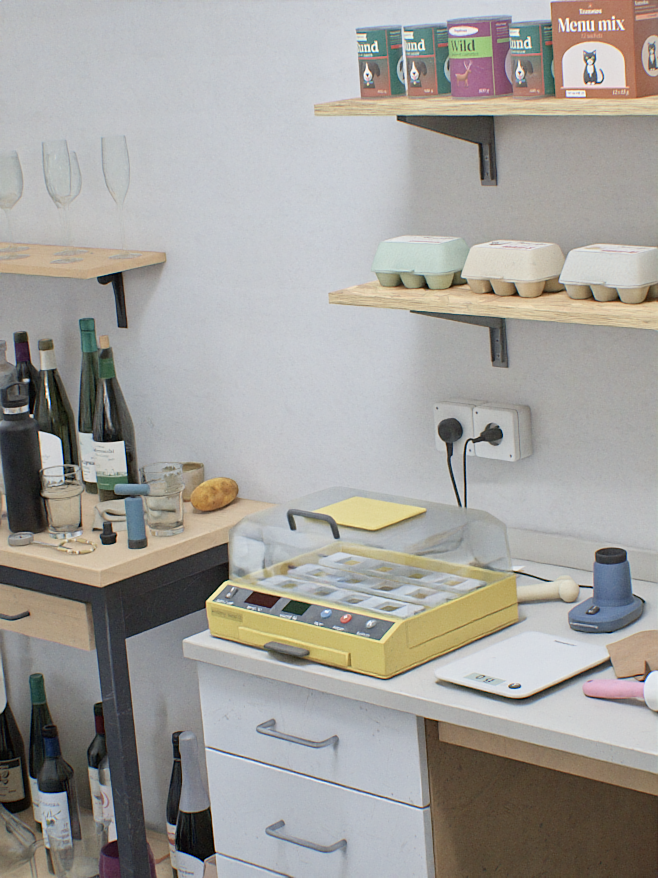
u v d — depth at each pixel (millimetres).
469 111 3109
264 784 3234
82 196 4110
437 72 3238
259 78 3718
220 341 3936
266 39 3686
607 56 2986
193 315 3970
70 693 4495
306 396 3815
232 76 3762
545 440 3463
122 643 3688
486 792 3116
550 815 3243
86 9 3983
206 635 3270
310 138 3667
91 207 4099
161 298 4020
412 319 3601
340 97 3599
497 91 3155
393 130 3535
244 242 3835
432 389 3606
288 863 3237
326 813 3152
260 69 3712
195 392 4014
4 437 3797
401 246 3349
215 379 3968
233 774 3278
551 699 2888
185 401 4039
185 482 3966
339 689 3044
